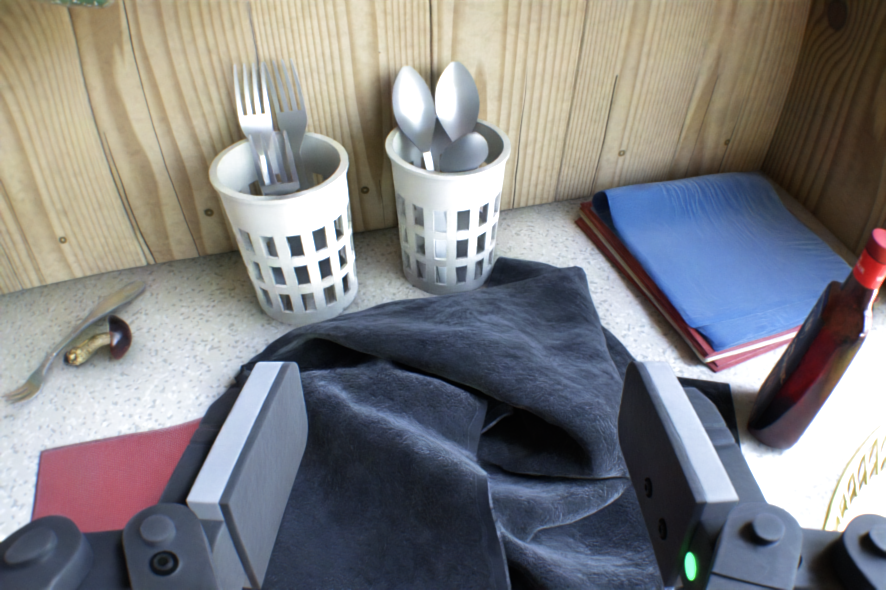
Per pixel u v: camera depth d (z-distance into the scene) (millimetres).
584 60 509
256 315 474
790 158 626
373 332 393
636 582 289
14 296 478
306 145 450
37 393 398
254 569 86
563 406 340
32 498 332
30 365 419
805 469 375
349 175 516
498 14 458
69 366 423
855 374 440
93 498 340
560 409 338
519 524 320
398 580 304
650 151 604
